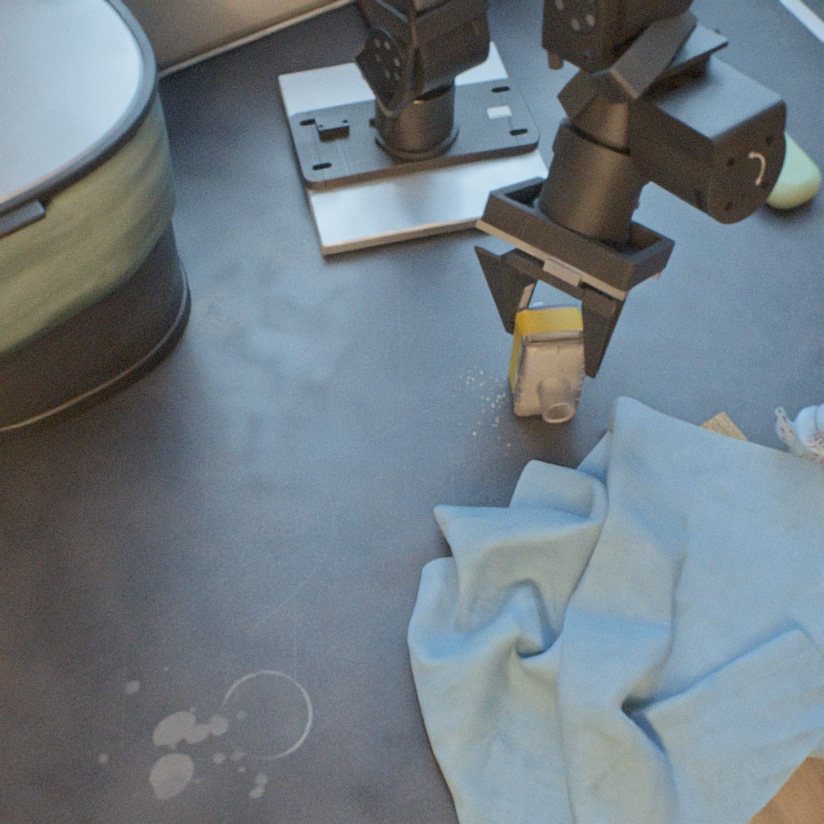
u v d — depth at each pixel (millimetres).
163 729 686
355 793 673
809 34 960
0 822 658
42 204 593
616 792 651
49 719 686
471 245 844
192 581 727
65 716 687
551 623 710
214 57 925
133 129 600
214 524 744
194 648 708
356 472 762
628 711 690
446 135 847
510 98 878
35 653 704
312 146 851
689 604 722
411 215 837
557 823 667
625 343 810
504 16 953
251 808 667
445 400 787
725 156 547
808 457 740
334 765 680
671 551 705
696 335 815
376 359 800
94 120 597
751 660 693
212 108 899
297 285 825
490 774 674
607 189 625
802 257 849
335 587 728
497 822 665
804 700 689
